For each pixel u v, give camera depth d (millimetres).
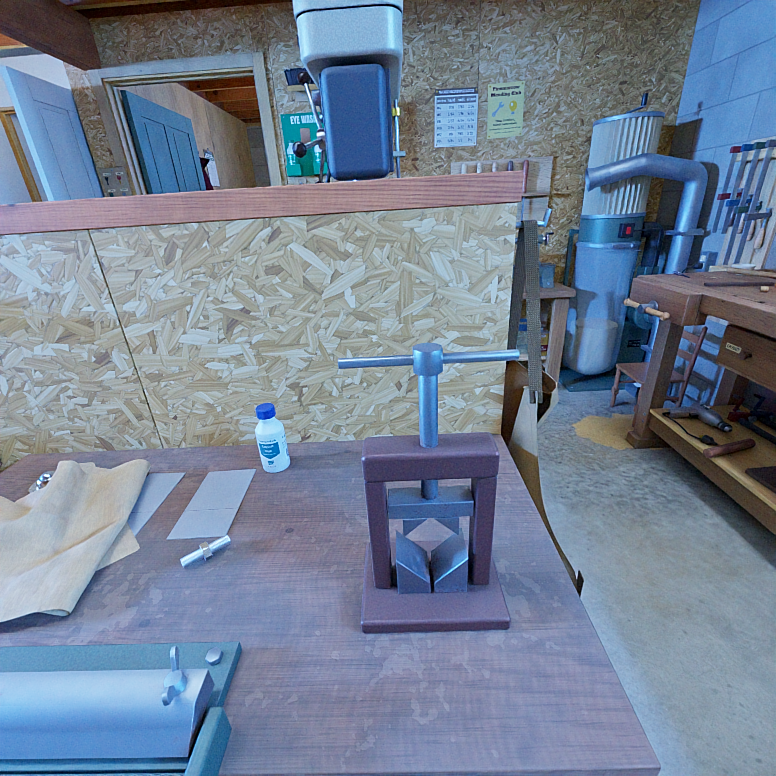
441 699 318
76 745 283
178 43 2263
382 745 292
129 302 592
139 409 668
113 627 390
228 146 4364
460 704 314
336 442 682
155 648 357
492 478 337
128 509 522
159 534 504
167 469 636
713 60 2103
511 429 749
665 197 2528
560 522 1617
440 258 562
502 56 2275
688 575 1360
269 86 2345
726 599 1272
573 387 2712
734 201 1895
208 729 282
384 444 341
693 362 2072
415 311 594
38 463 674
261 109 2381
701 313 1504
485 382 641
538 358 603
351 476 592
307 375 639
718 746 936
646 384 1967
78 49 2135
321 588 418
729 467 1506
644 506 1672
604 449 2066
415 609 373
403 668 341
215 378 643
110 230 550
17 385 652
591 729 294
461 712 309
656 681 1069
